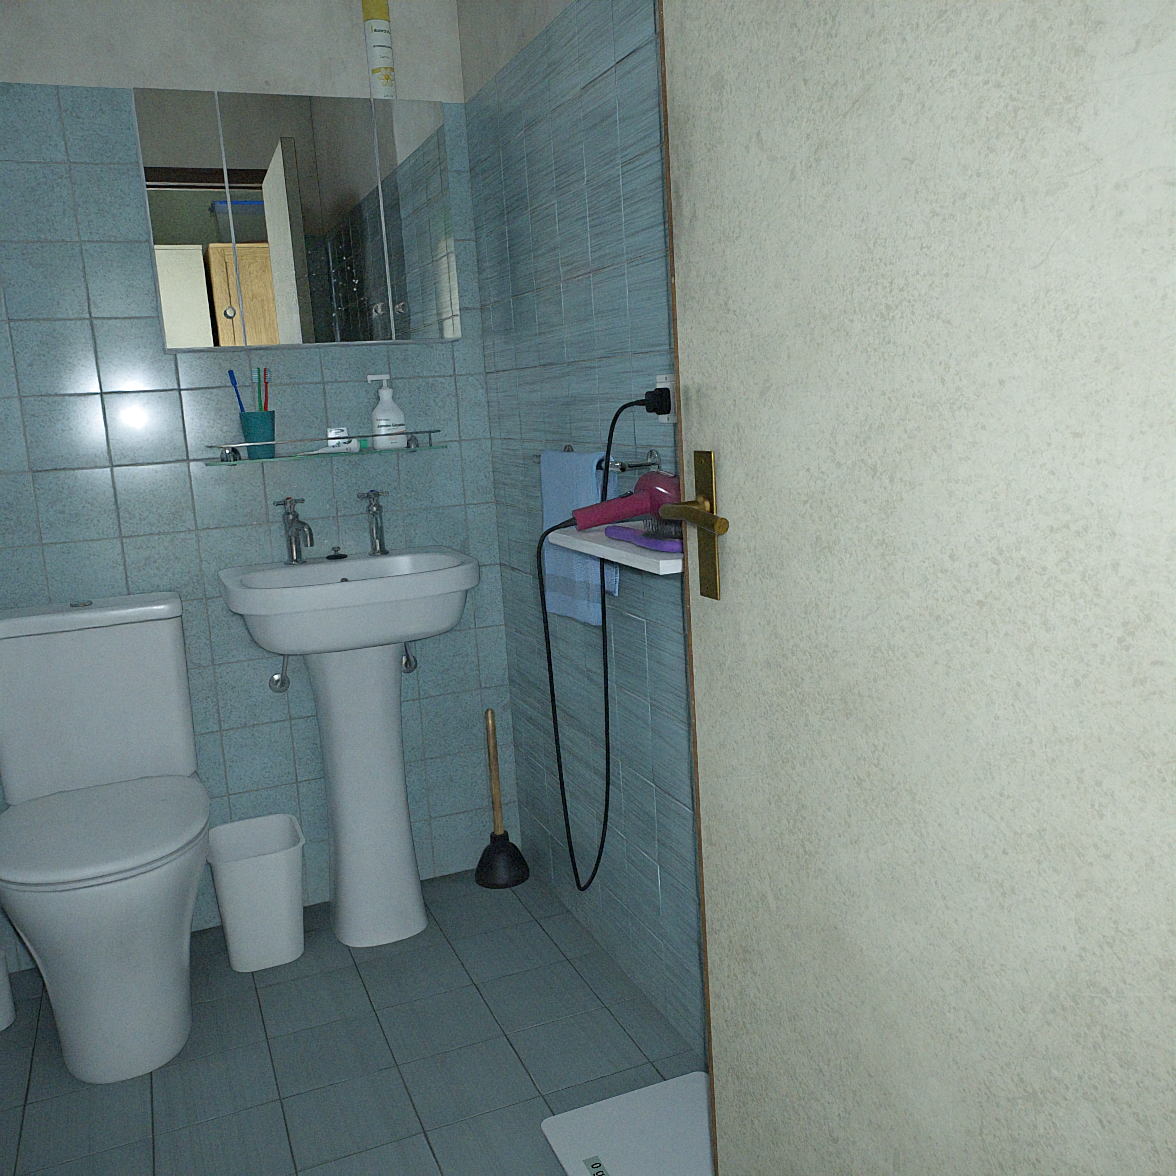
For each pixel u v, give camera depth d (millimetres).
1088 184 718
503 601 2778
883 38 873
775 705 1131
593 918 2435
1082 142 719
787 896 1156
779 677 1118
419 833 2779
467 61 2538
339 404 2572
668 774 1976
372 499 2554
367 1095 1951
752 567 1138
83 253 2341
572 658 2363
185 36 2362
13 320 2311
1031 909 842
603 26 1863
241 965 2393
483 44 2424
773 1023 1216
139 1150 1852
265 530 2547
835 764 1048
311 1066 2048
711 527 1081
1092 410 736
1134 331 700
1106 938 781
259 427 2416
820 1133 1156
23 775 2261
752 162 1052
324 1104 1935
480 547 2742
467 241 2634
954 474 858
